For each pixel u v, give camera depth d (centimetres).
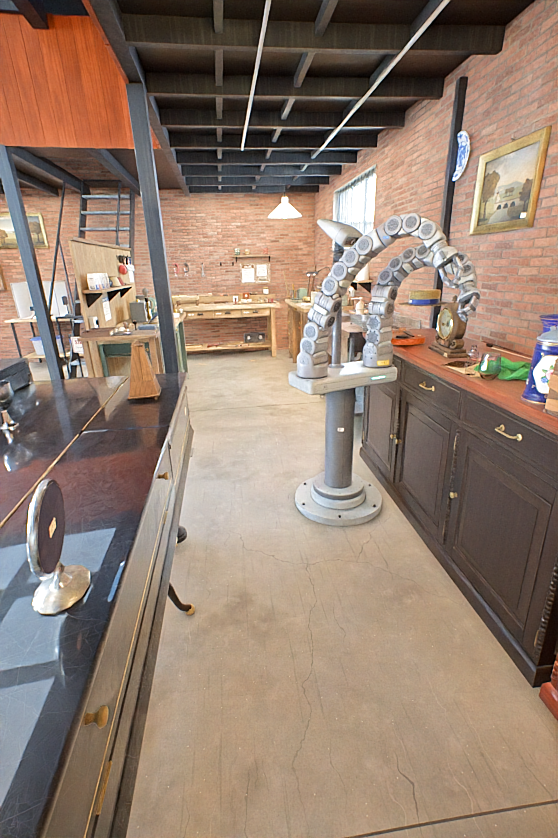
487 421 160.3
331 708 140.4
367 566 204.0
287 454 326.7
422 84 278.0
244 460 318.9
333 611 178.5
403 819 113.3
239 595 188.6
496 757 126.4
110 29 192.5
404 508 242.3
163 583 109.0
